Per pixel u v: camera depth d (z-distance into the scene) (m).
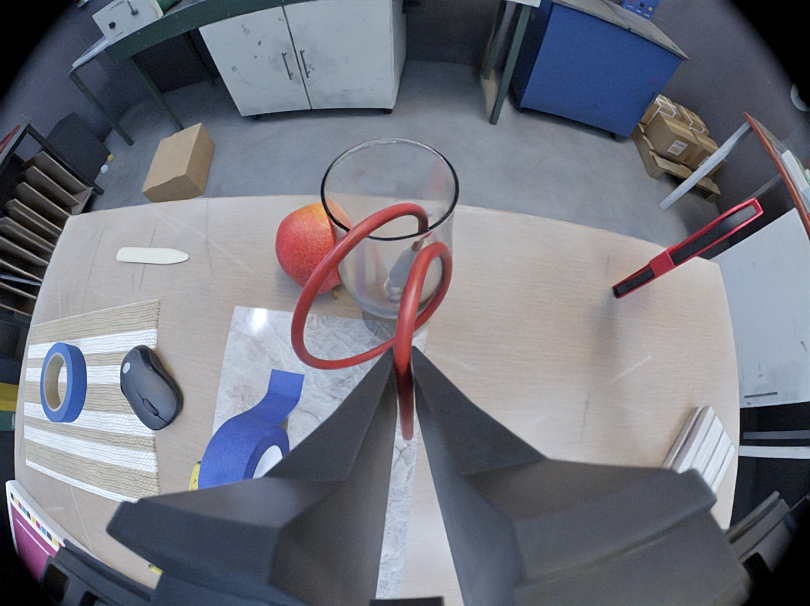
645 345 0.264
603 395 0.250
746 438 0.912
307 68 1.168
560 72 1.162
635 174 1.437
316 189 1.354
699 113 1.376
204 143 1.358
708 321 0.271
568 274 0.288
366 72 1.200
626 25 0.754
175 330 0.270
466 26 1.417
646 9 0.831
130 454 0.224
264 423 0.201
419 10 1.134
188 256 0.293
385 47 1.056
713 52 0.864
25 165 0.888
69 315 0.275
